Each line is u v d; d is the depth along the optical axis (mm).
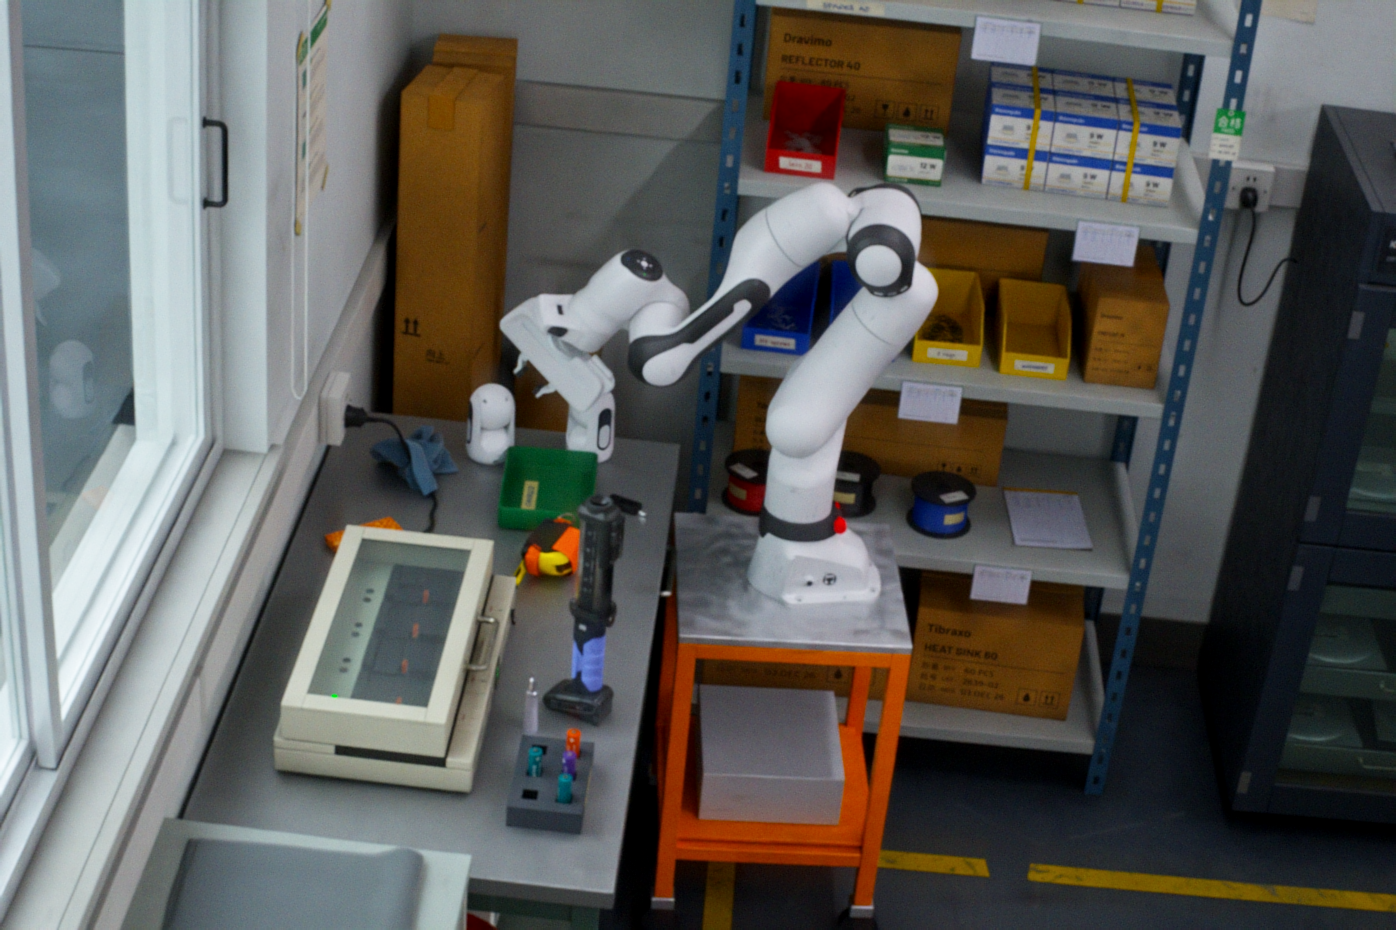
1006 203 3980
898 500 4474
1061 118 3970
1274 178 4375
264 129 3192
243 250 3284
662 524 3790
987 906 4225
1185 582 4851
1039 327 4344
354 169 3926
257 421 3418
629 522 3786
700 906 4164
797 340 4155
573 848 3065
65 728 2747
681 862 4267
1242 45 3791
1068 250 4505
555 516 3723
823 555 3857
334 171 3744
